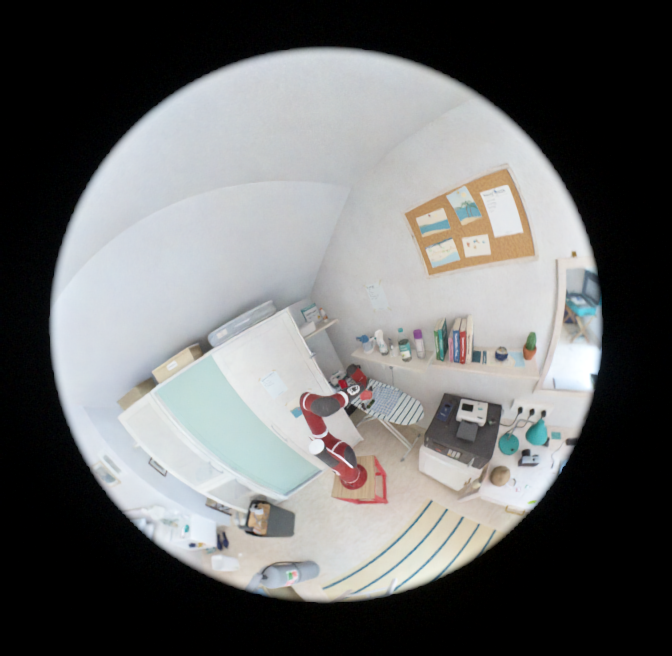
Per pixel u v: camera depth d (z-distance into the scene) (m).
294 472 1.030
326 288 1.419
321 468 1.160
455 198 0.293
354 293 1.140
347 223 0.817
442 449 0.474
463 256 0.403
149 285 0.330
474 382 0.559
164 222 0.228
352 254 0.942
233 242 0.546
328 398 0.629
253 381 0.908
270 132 0.166
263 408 0.929
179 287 0.486
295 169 0.371
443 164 0.234
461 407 0.519
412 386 1.065
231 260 0.628
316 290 1.593
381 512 0.549
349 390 0.731
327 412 0.576
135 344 0.398
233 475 0.668
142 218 0.146
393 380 1.253
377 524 0.444
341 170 0.452
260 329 0.946
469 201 0.255
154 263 0.296
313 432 0.712
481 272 0.370
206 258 0.501
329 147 0.293
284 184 0.434
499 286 0.319
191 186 0.203
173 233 0.287
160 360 0.673
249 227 0.536
